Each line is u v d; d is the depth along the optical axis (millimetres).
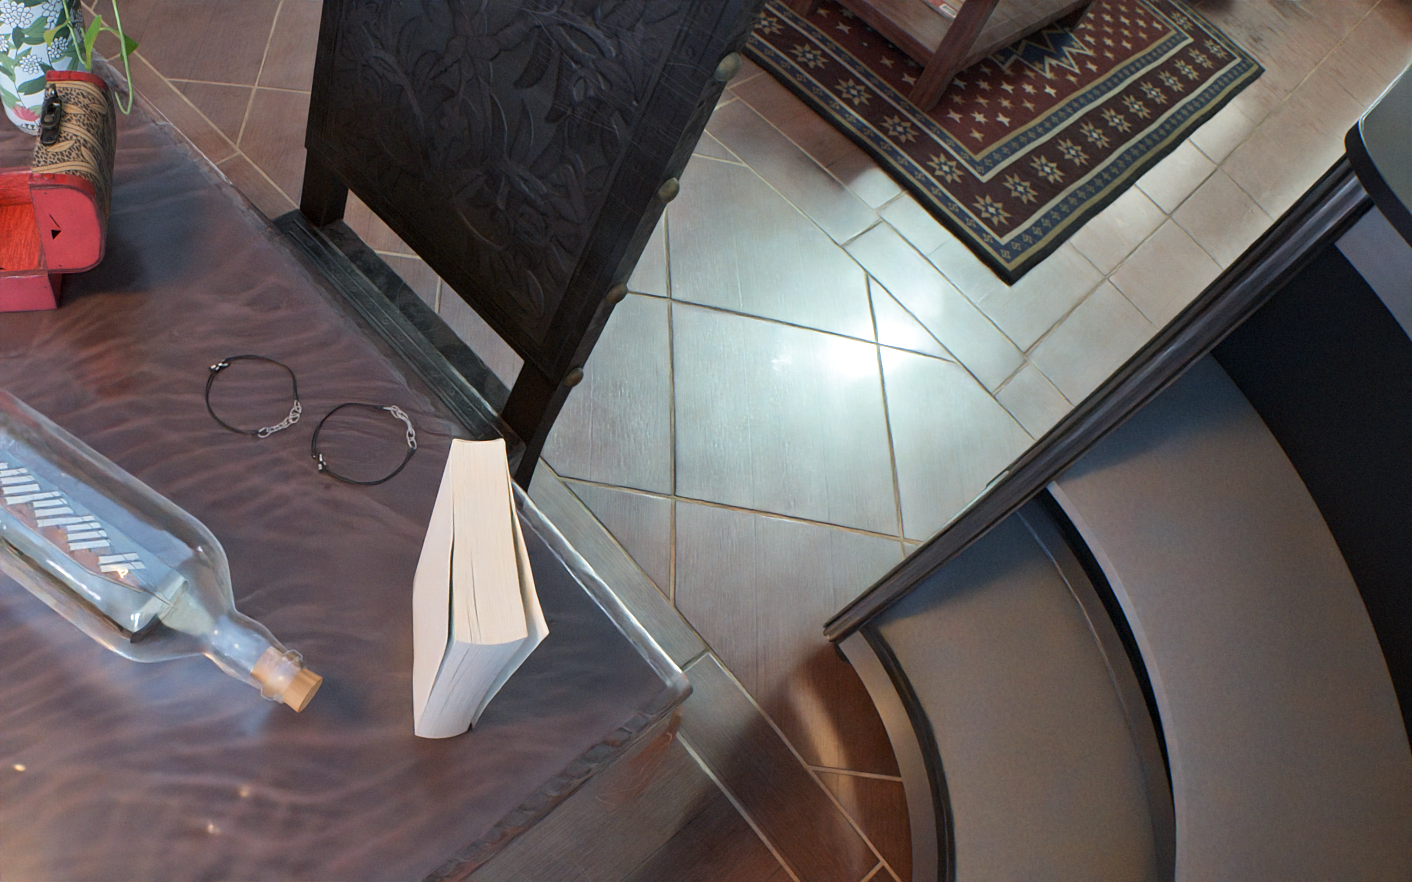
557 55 746
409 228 1050
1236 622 896
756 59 2028
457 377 1111
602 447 1618
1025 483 971
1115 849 1266
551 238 876
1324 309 880
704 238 1807
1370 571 902
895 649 1393
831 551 1549
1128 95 2103
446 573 503
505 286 968
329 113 1050
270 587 679
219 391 739
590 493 1584
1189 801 818
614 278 849
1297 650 882
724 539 1555
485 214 932
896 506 1586
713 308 1741
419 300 1158
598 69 721
